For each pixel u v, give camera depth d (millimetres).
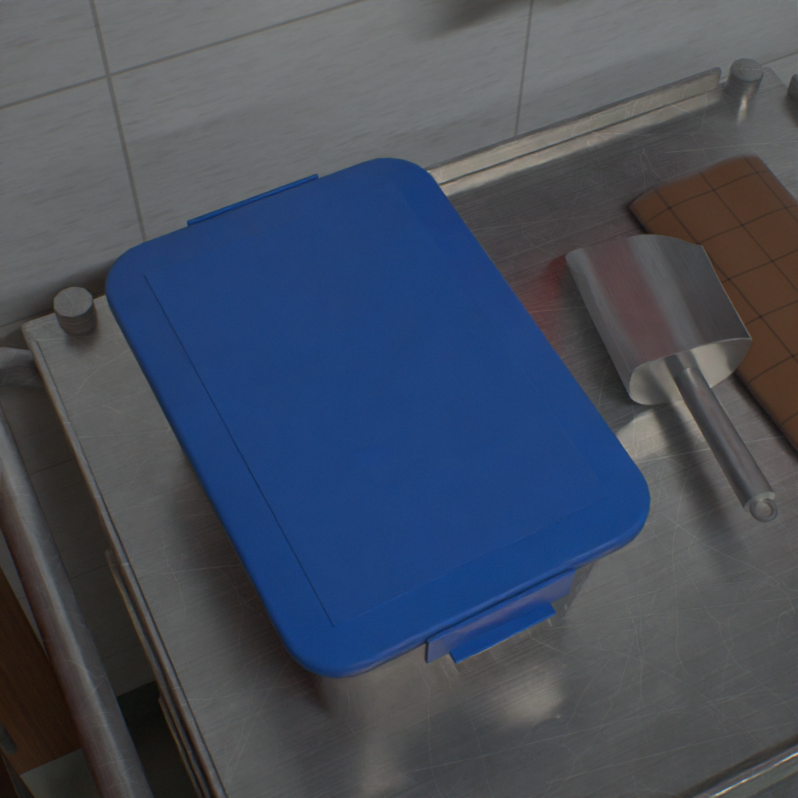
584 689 771
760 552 822
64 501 1205
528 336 733
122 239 974
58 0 792
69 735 1584
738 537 827
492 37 984
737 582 811
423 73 981
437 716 759
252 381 710
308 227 767
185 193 967
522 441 696
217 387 707
